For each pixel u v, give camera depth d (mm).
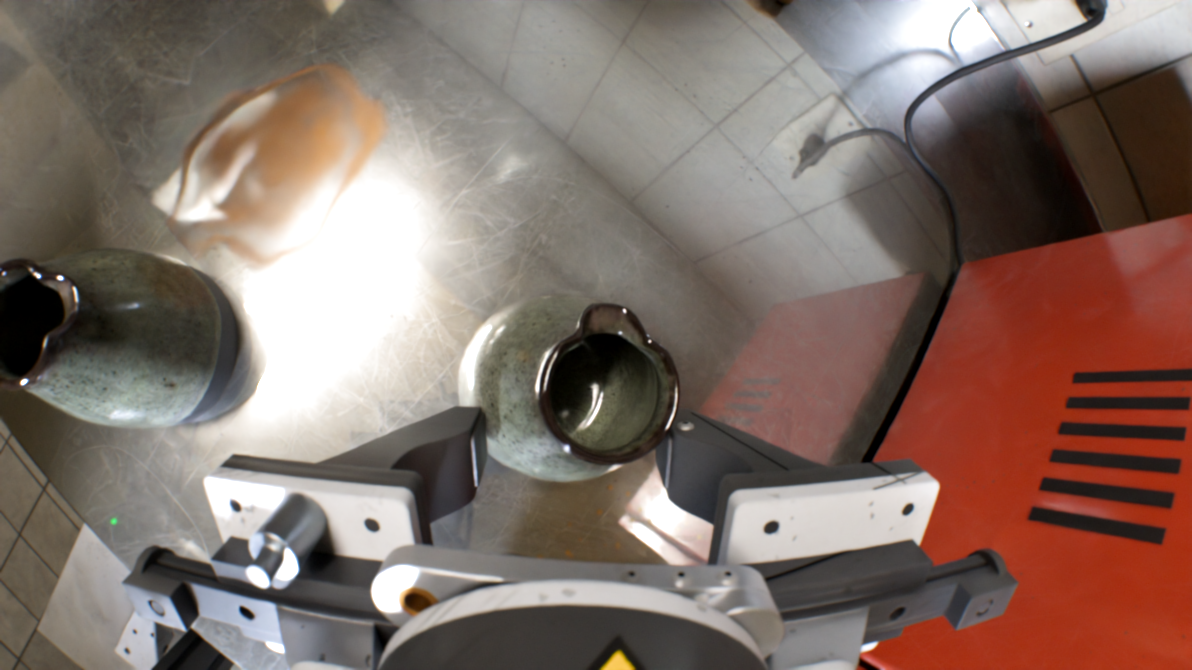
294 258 192
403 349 204
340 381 195
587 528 222
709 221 249
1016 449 172
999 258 257
